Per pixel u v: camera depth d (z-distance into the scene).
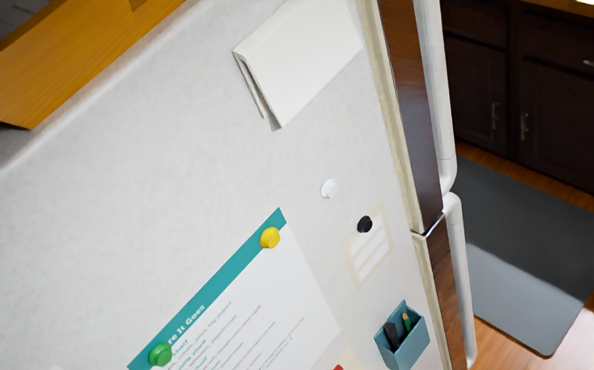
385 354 0.869
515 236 2.143
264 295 0.590
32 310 0.389
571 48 1.656
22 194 0.351
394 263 0.797
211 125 0.443
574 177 2.049
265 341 0.627
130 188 0.410
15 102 0.326
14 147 0.346
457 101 2.187
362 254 0.713
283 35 0.435
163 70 0.390
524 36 1.749
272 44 0.431
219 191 0.479
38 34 0.308
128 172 0.403
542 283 2.008
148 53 0.378
